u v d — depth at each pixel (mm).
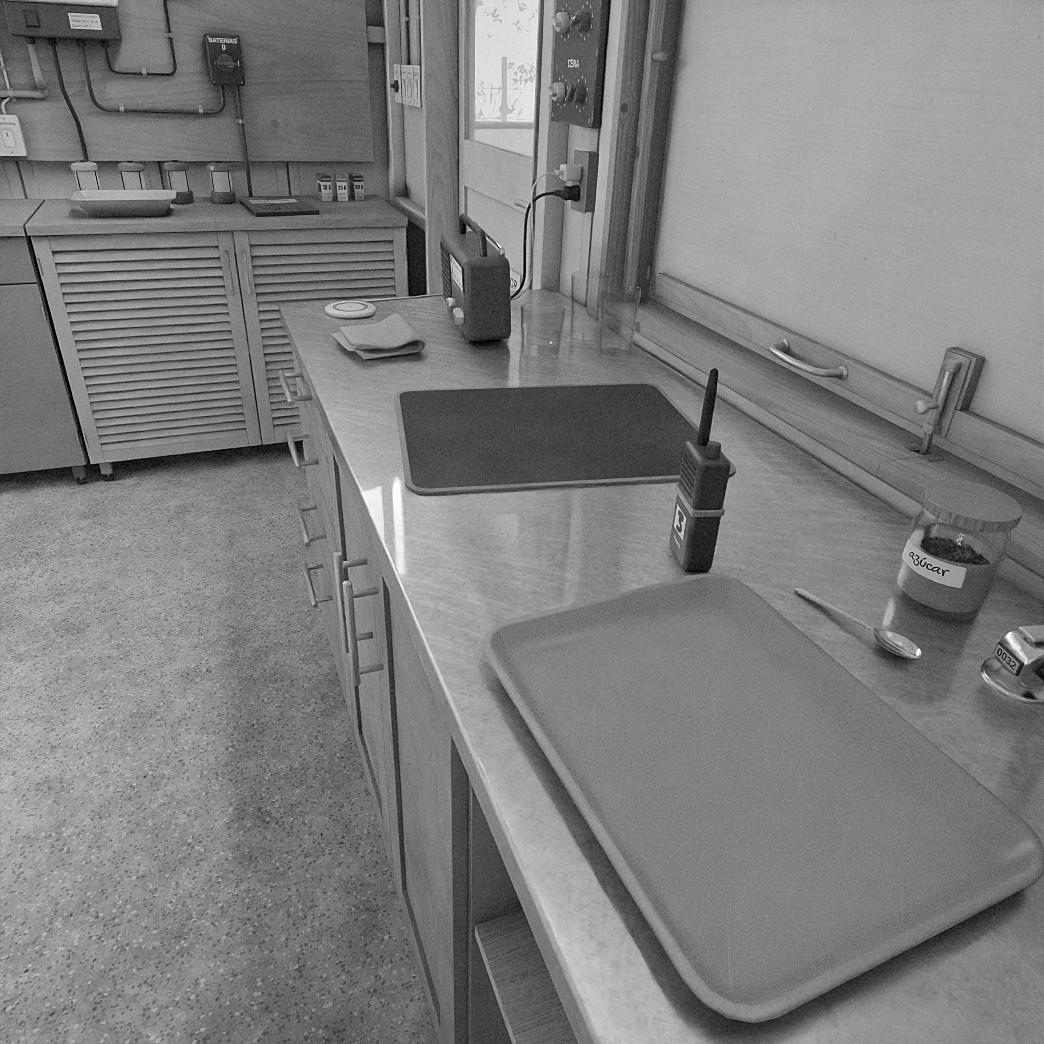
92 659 1986
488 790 553
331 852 1531
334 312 1536
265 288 2649
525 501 921
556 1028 778
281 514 2650
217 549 2448
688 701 634
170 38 2610
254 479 2861
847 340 1114
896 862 511
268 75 2773
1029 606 775
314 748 1759
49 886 1445
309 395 1437
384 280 2784
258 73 2759
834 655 697
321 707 1871
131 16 2559
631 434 1094
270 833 1563
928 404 942
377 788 1459
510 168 2214
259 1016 1265
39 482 2776
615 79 1413
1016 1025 428
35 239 2343
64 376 2568
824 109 1089
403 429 1077
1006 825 522
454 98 2523
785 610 753
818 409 1106
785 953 454
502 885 852
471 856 809
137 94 2663
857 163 1049
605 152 1487
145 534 2507
